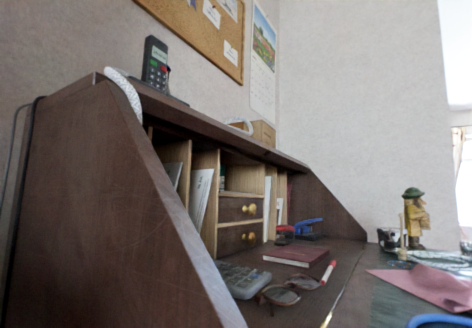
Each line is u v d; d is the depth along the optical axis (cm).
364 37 123.7
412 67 110.4
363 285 37.9
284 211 88.8
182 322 15.7
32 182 33.7
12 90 40.2
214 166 54.4
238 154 61.7
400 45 114.2
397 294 34.4
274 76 140.1
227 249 55.7
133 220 19.9
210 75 87.9
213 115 88.4
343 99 125.8
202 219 50.1
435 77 105.2
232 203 58.4
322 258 54.1
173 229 17.2
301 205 95.6
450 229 96.4
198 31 81.5
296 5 148.1
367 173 115.4
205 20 85.1
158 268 17.5
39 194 31.7
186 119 36.9
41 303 27.4
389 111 113.4
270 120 131.8
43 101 35.4
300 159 134.7
